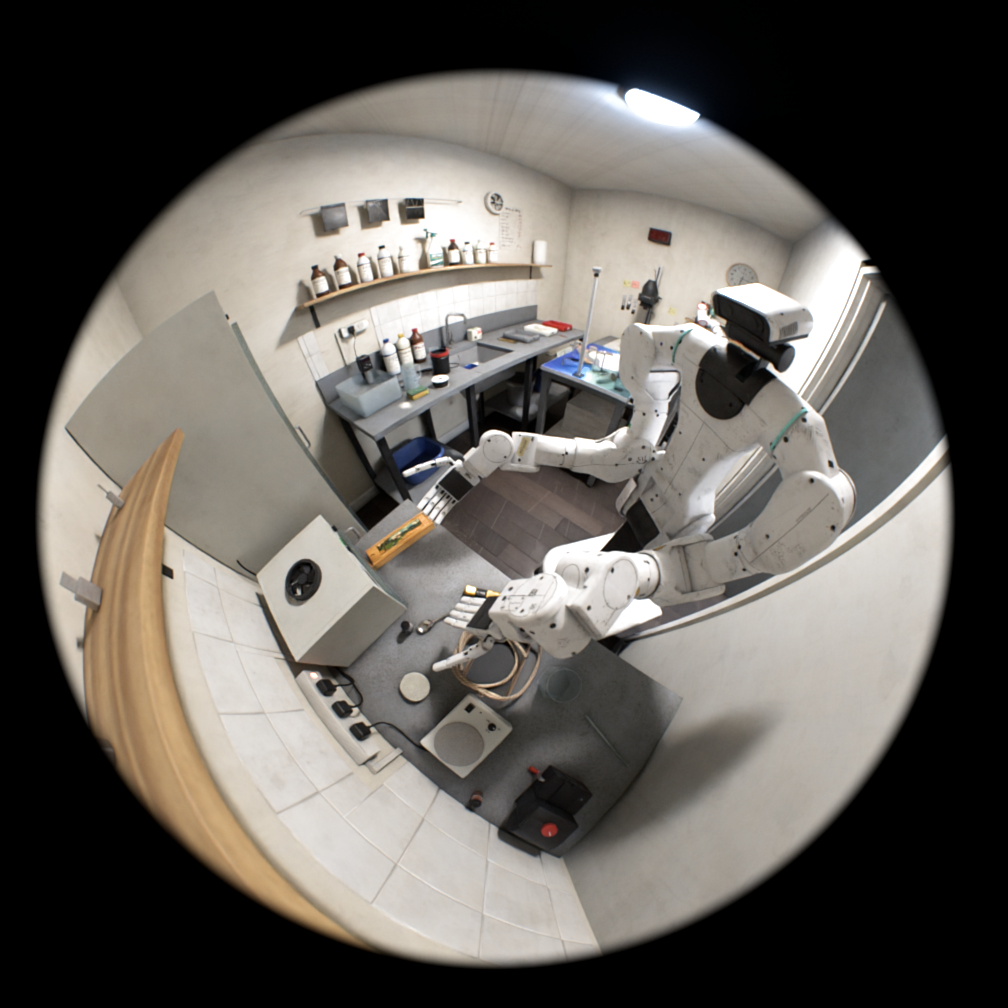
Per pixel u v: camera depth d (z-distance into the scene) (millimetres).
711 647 519
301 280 646
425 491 1677
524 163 651
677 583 369
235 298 465
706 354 261
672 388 466
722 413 271
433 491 636
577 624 280
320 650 406
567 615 273
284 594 432
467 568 696
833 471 136
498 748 434
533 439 582
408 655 561
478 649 352
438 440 2178
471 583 671
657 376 425
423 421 1922
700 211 627
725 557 329
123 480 138
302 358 928
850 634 123
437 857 156
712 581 352
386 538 722
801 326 105
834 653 140
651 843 158
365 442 1599
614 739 426
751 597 477
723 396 258
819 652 174
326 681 394
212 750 95
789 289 510
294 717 272
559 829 240
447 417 2109
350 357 1143
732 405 251
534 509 1849
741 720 252
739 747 207
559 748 427
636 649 1011
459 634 595
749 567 284
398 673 534
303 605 422
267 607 480
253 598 444
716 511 1137
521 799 338
